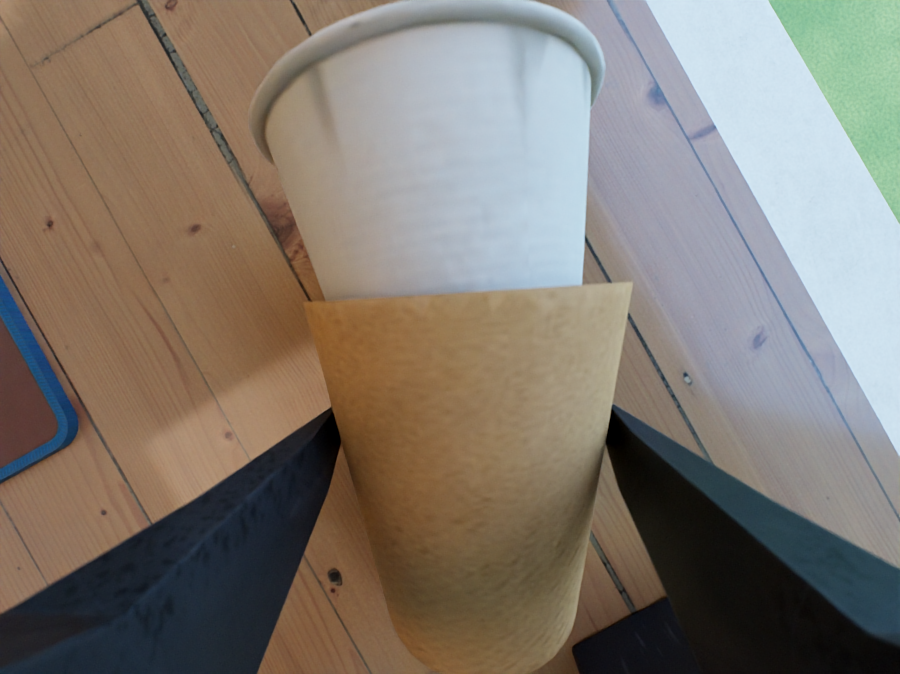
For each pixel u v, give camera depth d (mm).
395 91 57
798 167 896
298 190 73
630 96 137
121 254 144
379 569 91
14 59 144
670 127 137
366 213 65
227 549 57
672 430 139
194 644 52
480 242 64
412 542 75
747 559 51
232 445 145
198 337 144
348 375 69
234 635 60
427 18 53
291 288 142
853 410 137
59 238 145
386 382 64
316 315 72
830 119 891
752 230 136
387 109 58
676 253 138
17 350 142
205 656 54
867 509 137
